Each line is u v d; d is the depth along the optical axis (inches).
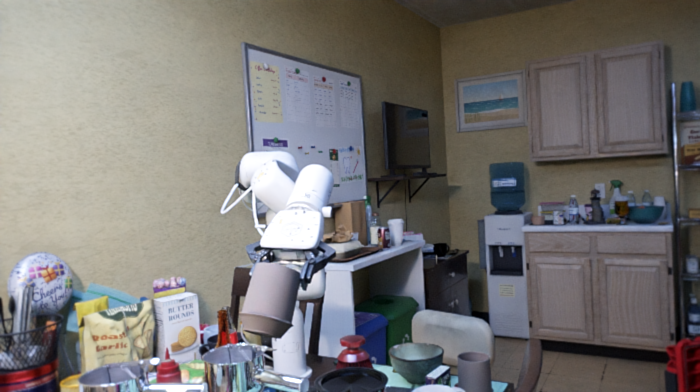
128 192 73.74
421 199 164.21
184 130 82.84
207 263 86.09
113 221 71.56
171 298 62.73
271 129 100.59
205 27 87.47
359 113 130.58
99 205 69.86
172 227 80.17
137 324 58.75
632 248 135.45
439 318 71.13
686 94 140.47
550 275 145.83
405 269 127.54
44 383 53.61
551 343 150.43
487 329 66.78
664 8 150.08
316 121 113.92
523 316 160.54
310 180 41.15
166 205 79.33
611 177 159.27
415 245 120.44
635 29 153.96
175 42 81.88
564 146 153.67
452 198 184.71
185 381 53.52
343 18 126.57
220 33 90.46
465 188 182.16
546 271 146.30
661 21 150.62
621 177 157.92
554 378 131.10
